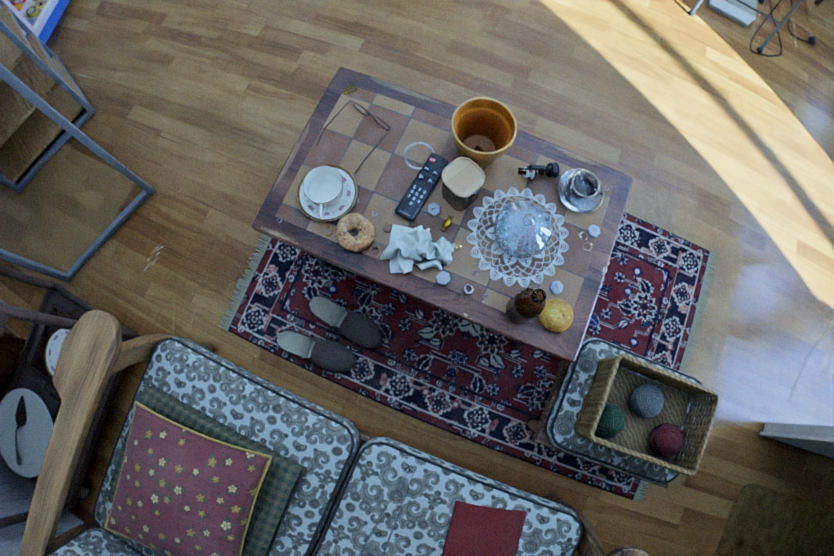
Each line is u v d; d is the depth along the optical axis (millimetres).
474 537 1014
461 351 1525
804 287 1577
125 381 1496
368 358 1519
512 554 1002
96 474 1413
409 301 1562
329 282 1576
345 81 1192
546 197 1116
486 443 1456
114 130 1729
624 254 1600
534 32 1826
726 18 1882
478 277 1071
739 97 1773
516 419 1473
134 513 850
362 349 1526
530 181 1125
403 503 1038
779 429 1358
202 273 1589
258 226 1099
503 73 1775
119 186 1669
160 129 1725
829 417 1453
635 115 1738
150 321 1547
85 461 1297
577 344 1036
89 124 1739
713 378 1502
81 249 1609
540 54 1799
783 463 1419
